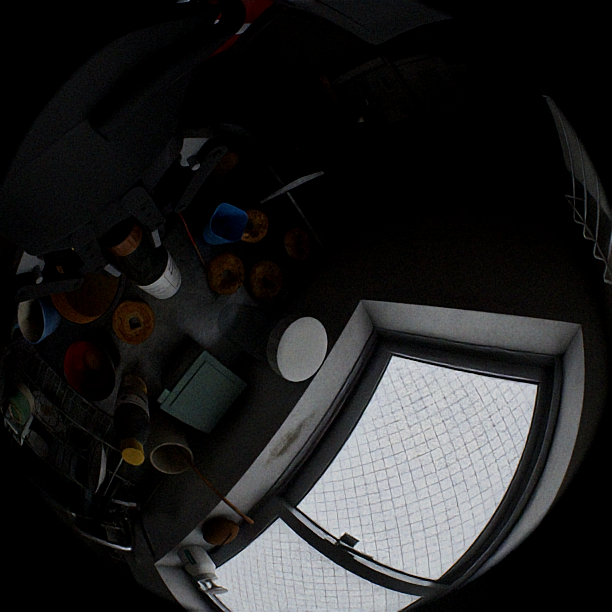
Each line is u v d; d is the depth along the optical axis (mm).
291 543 176
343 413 365
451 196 404
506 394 195
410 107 523
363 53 579
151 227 100
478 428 197
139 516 195
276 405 320
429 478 192
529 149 183
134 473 259
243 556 160
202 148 73
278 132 489
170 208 106
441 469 191
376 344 438
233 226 373
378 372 388
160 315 337
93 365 227
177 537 146
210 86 859
